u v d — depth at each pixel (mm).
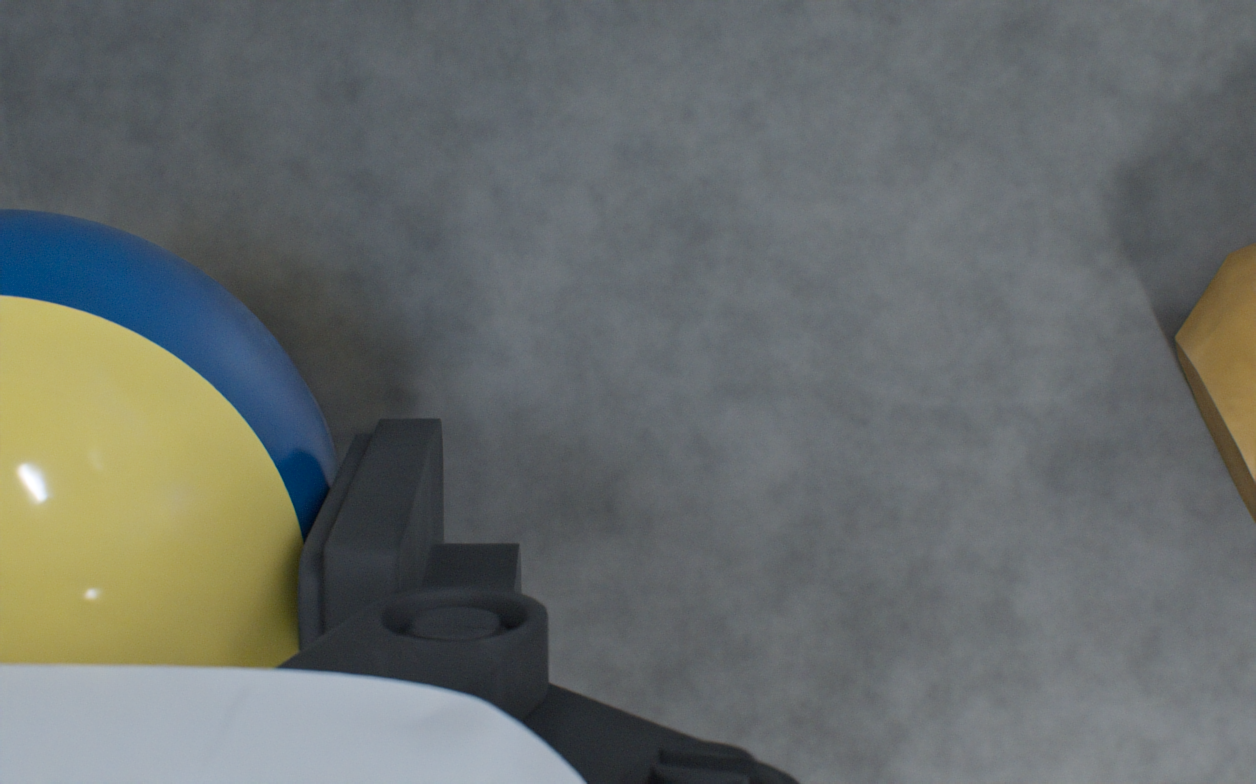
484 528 194
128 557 143
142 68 195
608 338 191
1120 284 183
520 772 84
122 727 85
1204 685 185
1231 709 185
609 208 190
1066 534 186
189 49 194
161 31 194
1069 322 184
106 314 149
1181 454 184
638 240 189
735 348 189
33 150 197
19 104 197
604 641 193
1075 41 182
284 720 88
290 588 155
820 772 191
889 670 189
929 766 190
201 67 194
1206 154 181
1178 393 183
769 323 188
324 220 194
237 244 195
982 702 188
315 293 194
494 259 192
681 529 191
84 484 142
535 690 121
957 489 187
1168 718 186
